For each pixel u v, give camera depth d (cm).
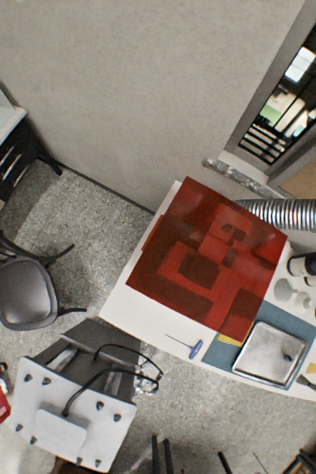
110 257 148.9
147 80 44.1
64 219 151.8
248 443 122.5
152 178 98.0
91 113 68.9
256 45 24.4
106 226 153.0
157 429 123.9
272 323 73.8
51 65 49.2
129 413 55.5
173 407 129.2
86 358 86.5
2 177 98.8
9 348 128.0
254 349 71.2
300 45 23.0
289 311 75.5
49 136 109.4
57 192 155.5
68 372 68.7
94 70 46.7
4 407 97.6
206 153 61.2
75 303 140.7
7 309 93.6
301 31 20.4
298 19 18.6
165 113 53.2
